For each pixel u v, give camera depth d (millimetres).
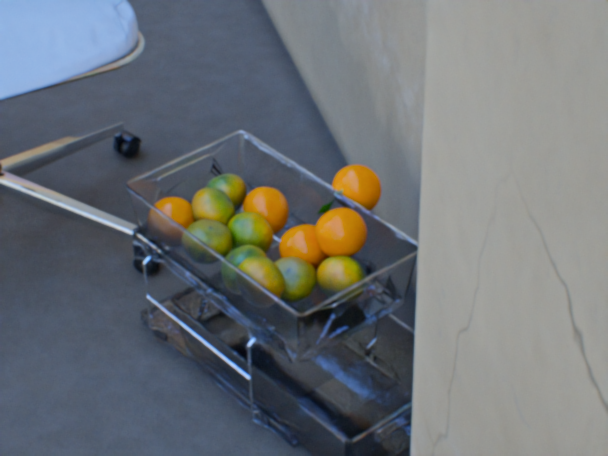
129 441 2473
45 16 2550
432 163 1603
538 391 1400
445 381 1694
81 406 2541
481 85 1411
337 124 3133
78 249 2889
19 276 2825
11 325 2712
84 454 2450
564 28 1198
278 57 3461
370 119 2871
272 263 2363
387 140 2780
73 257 2870
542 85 1263
